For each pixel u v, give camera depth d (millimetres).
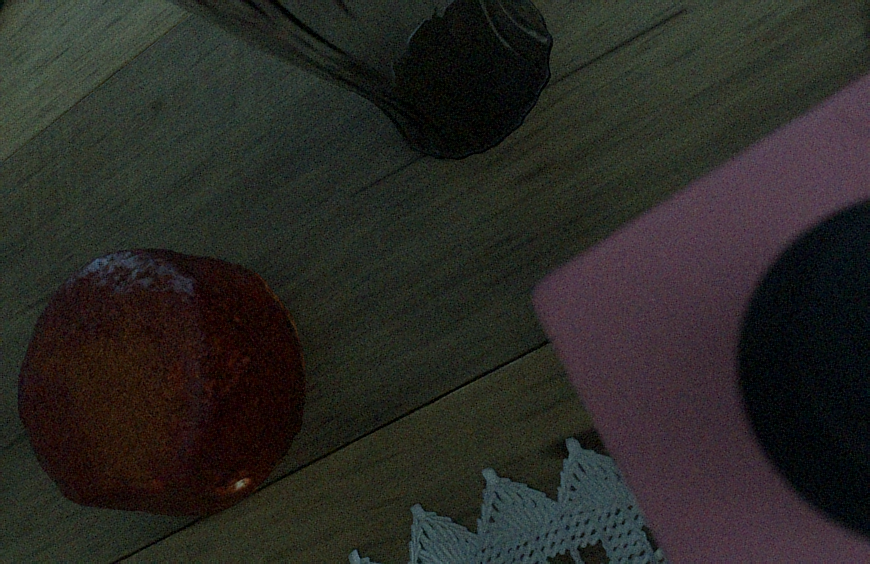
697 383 108
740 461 104
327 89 314
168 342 248
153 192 347
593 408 118
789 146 111
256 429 264
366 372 285
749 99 242
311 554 283
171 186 343
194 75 348
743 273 108
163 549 312
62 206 372
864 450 53
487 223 274
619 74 261
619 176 256
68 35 391
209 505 275
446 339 273
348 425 284
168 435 245
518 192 270
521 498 252
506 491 252
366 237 294
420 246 284
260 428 265
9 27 414
